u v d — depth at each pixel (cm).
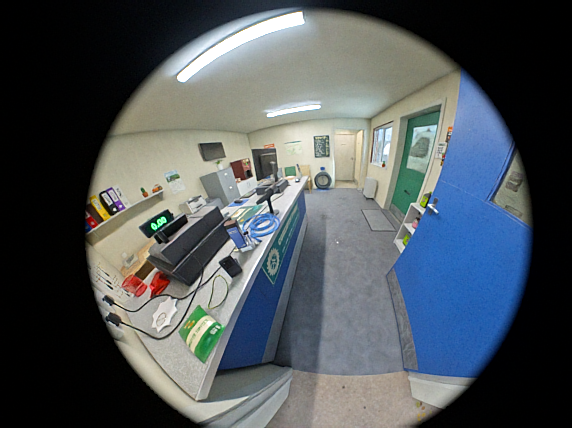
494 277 18.4
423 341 45.4
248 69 61.5
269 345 66.3
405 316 72.4
